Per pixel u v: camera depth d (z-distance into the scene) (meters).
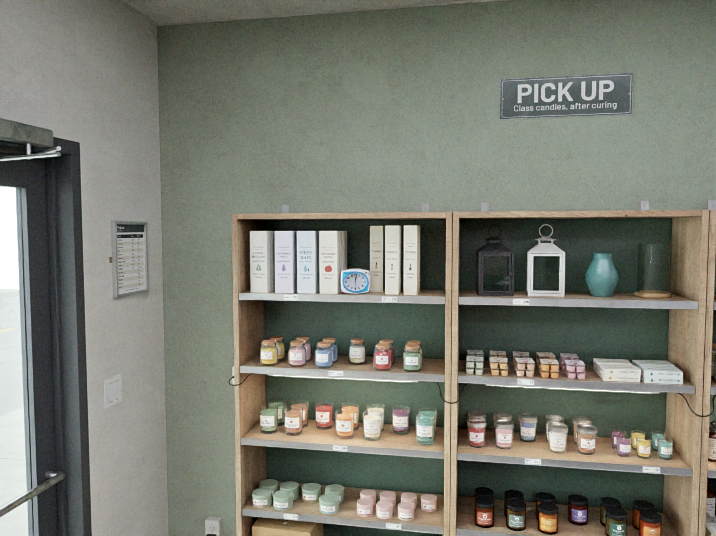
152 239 2.706
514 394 2.510
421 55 2.508
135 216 2.567
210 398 2.791
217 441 2.798
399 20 2.516
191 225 2.755
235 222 2.373
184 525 2.859
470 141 2.491
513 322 2.492
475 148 2.489
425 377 2.270
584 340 2.442
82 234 2.217
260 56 2.642
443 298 2.238
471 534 2.274
